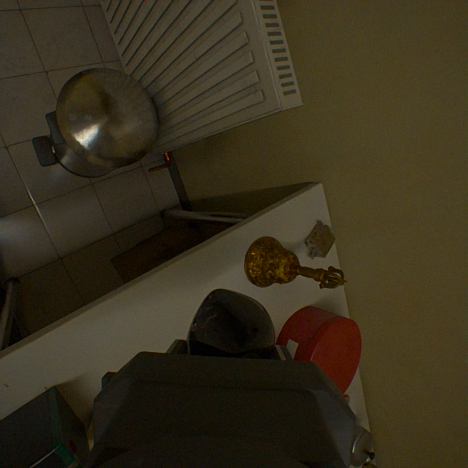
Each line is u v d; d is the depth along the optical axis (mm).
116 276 1071
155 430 90
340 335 517
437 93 377
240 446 64
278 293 532
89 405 347
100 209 1022
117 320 363
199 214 897
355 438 657
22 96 853
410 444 715
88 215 999
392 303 585
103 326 353
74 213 971
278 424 97
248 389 120
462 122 369
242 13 452
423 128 410
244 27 461
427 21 350
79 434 302
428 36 357
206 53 559
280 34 460
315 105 536
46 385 317
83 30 937
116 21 776
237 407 107
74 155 698
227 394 115
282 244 529
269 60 456
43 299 929
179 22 581
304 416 102
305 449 86
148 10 637
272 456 63
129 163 724
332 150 550
